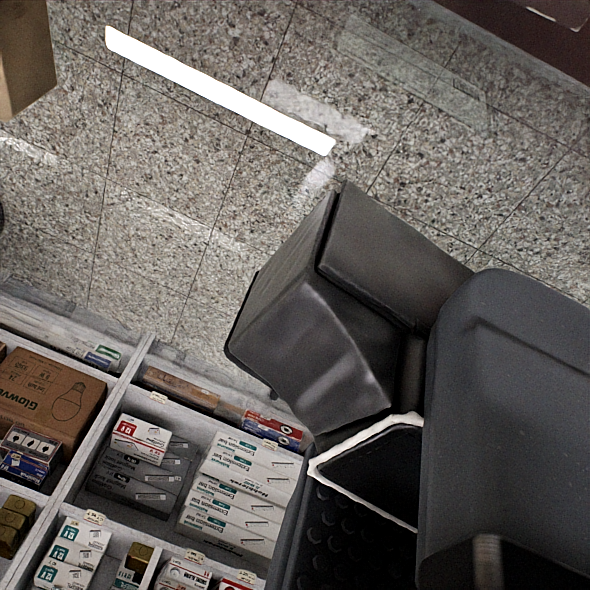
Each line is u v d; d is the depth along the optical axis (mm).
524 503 50
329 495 101
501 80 977
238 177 1256
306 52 1022
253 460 1634
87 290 1680
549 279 1255
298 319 81
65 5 1066
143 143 1250
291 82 1069
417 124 1070
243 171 1241
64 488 1365
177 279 1549
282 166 1208
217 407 1797
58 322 1664
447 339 73
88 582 1281
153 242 1467
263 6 982
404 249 93
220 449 1617
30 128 1295
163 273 1545
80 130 1266
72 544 1326
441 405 65
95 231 1489
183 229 1409
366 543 99
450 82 1000
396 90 1033
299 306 79
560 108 987
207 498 1622
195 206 1346
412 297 86
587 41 501
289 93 1086
